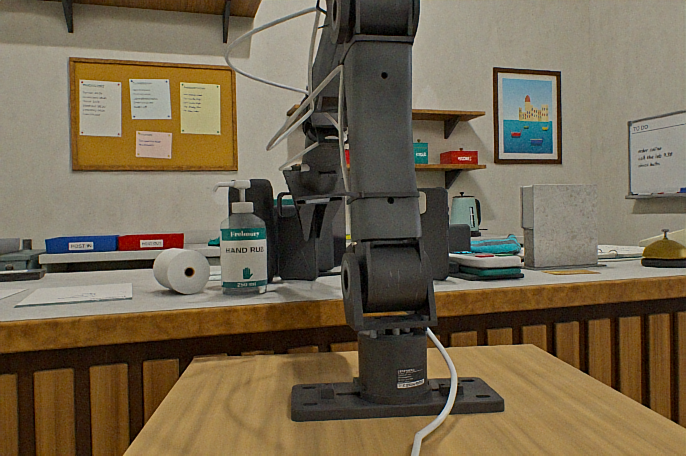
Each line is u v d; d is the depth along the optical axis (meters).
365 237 0.506
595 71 3.547
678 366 0.953
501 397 0.495
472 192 3.356
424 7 3.250
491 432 0.443
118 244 2.529
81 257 2.254
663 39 3.055
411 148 0.535
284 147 3.018
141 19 2.799
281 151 3.014
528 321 0.876
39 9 2.665
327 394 0.501
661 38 3.067
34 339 0.642
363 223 0.509
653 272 0.981
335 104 0.781
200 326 0.696
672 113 2.994
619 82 3.361
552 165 3.520
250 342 0.749
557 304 0.850
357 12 0.517
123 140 2.767
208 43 2.895
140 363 0.709
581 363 0.907
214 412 0.502
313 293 0.812
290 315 0.729
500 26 3.399
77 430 0.688
